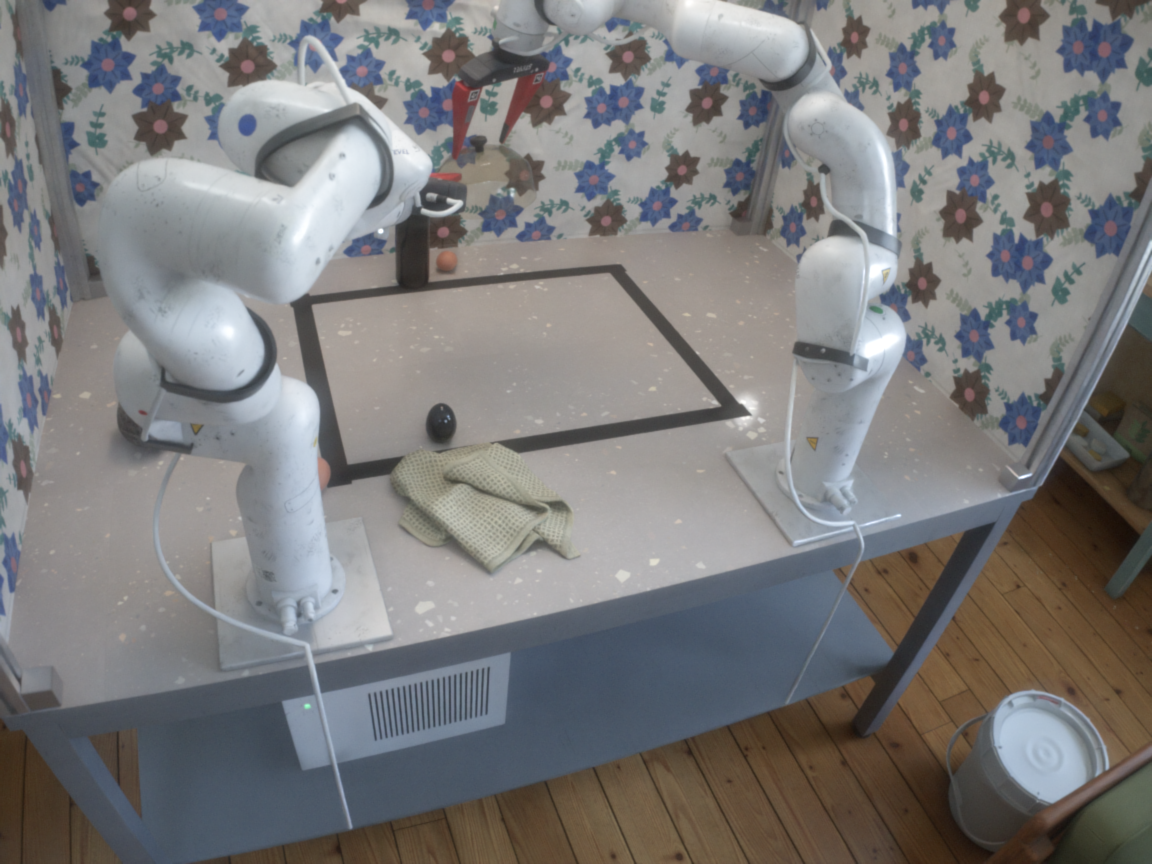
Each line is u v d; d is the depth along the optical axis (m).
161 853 1.177
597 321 1.590
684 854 1.588
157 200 0.532
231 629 0.936
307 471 0.850
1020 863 0.884
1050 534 2.475
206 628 0.944
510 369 1.433
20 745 1.566
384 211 0.895
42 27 1.158
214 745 1.419
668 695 1.624
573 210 1.828
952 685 1.977
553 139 1.699
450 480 1.164
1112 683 2.003
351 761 1.436
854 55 1.572
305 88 0.606
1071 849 0.857
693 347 1.552
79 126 1.317
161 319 0.577
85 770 0.923
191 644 0.923
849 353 0.985
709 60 0.980
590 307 1.630
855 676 1.696
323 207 0.559
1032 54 1.164
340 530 1.083
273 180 0.625
